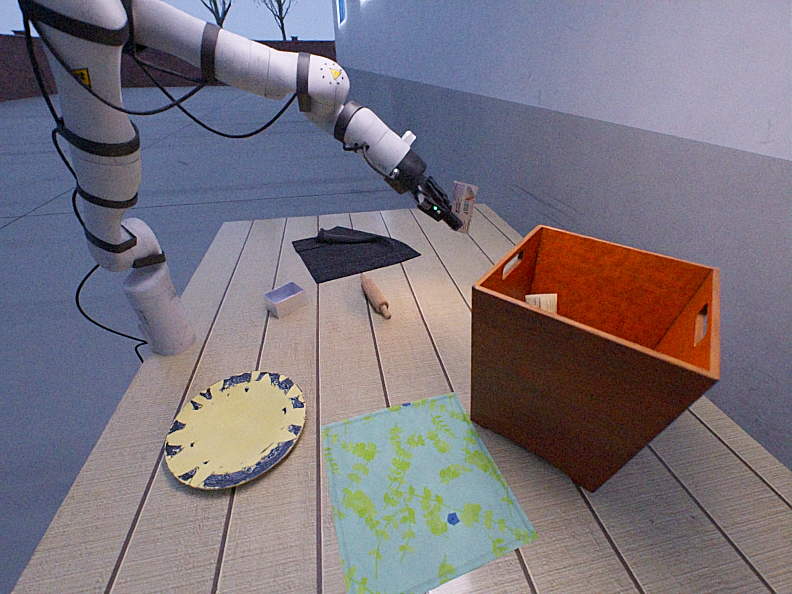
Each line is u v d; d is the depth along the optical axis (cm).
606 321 66.9
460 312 98.4
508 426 62.2
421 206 60.7
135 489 58.1
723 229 88.8
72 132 50.3
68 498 56.9
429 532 52.7
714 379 35.5
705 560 49.6
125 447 64.5
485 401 62.6
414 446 64.4
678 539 51.8
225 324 94.3
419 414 70.2
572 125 136.9
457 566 49.1
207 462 60.9
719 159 87.7
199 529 53.2
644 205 110.1
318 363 82.2
